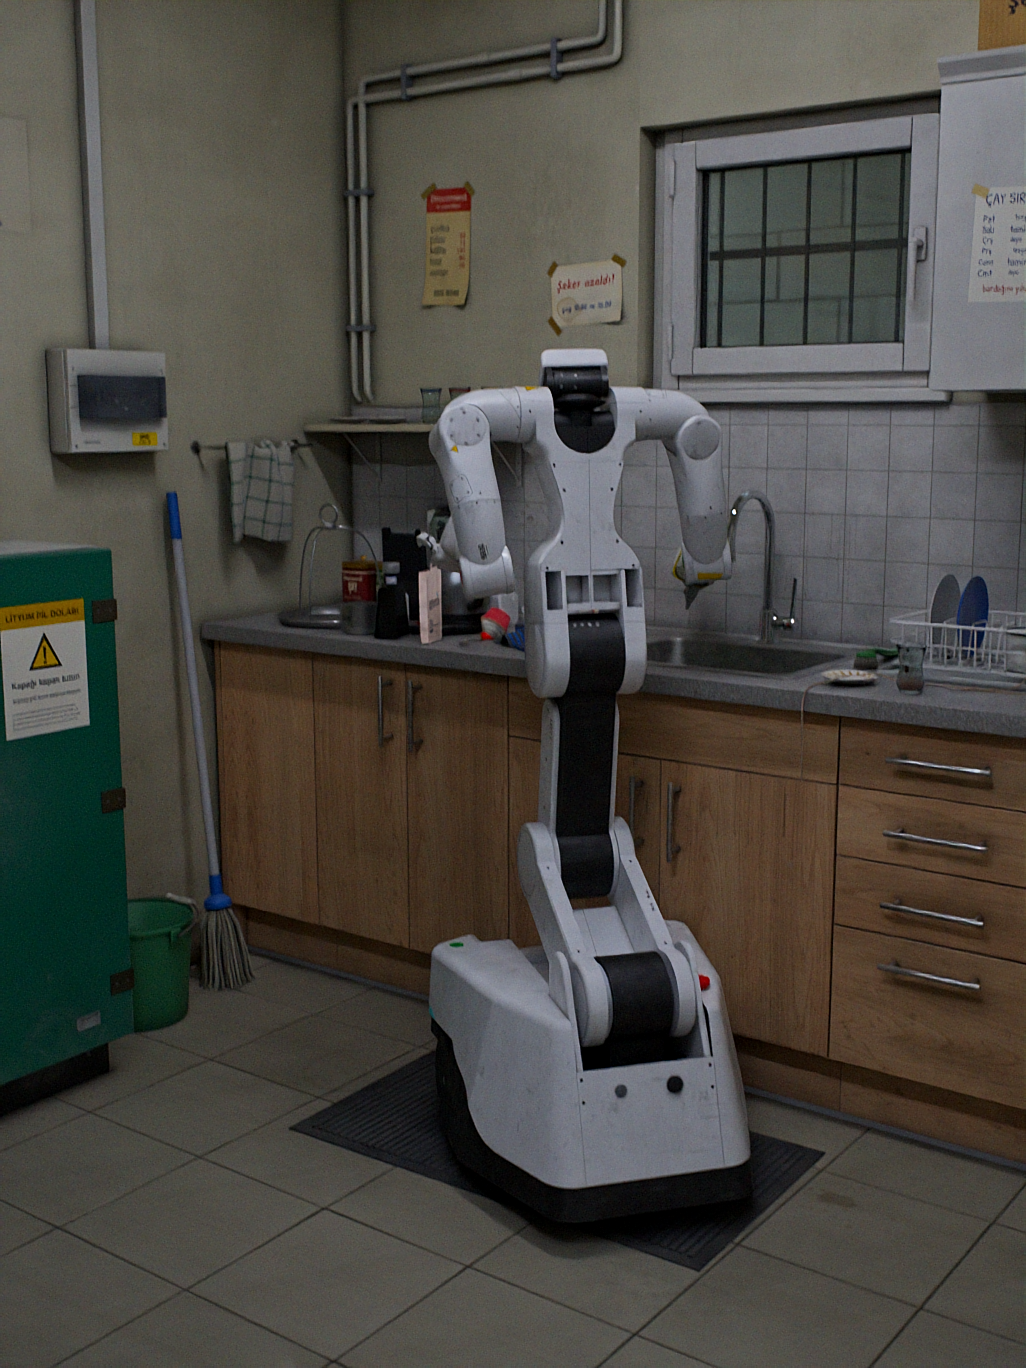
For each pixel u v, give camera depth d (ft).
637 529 12.626
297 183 13.525
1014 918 9.338
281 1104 10.699
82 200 11.752
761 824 10.286
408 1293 8.392
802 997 10.280
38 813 10.212
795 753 10.064
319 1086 10.988
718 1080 9.024
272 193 13.301
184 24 12.360
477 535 9.091
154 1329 8.061
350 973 13.081
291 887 13.055
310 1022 12.145
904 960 9.805
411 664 11.919
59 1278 8.538
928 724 9.356
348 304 14.175
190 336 12.732
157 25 12.149
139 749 12.733
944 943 9.628
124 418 11.958
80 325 11.852
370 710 12.240
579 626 9.448
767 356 11.904
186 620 12.668
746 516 12.022
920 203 11.035
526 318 13.031
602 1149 8.787
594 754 9.727
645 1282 8.493
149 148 12.207
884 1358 7.803
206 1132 10.282
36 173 11.405
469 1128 9.387
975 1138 9.913
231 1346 7.912
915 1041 9.836
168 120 12.329
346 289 14.147
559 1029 8.867
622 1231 9.006
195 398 12.841
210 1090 10.924
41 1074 10.745
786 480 11.778
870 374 11.508
